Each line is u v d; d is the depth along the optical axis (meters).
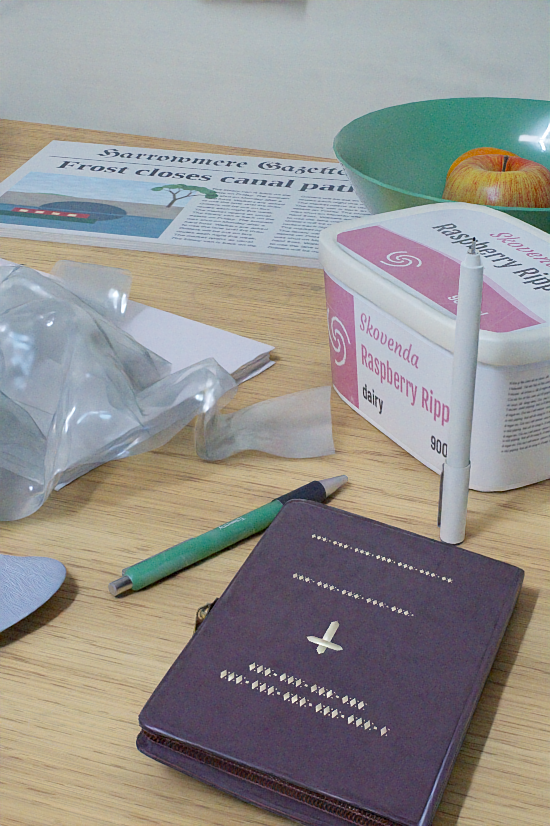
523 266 0.744
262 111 1.193
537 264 0.746
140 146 1.187
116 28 1.204
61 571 0.634
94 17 1.206
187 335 0.849
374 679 0.553
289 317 0.897
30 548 0.670
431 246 0.767
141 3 1.187
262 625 0.572
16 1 1.223
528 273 0.736
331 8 1.136
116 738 0.557
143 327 0.858
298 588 0.595
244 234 0.998
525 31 1.094
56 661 0.598
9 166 1.141
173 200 1.056
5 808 0.523
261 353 0.829
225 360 0.820
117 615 0.626
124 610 0.629
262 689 0.540
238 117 1.203
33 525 0.688
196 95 1.206
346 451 0.752
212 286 0.938
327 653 0.562
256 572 0.600
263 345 0.838
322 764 0.511
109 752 0.550
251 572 0.600
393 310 0.716
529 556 0.669
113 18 1.201
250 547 0.673
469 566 0.624
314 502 0.650
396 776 0.511
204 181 1.093
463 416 0.644
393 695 0.547
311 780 0.504
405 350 0.720
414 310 0.699
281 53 1.166
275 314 0.901
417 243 0.770
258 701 0.534
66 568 0.657
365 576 0.608
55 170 1.112
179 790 0.532
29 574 0.632
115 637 0.612
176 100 1.214
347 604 0.590
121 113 1.237
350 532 0.633
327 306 0.787
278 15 1.153
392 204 0.893
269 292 0.930
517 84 1.114
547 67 1.100
